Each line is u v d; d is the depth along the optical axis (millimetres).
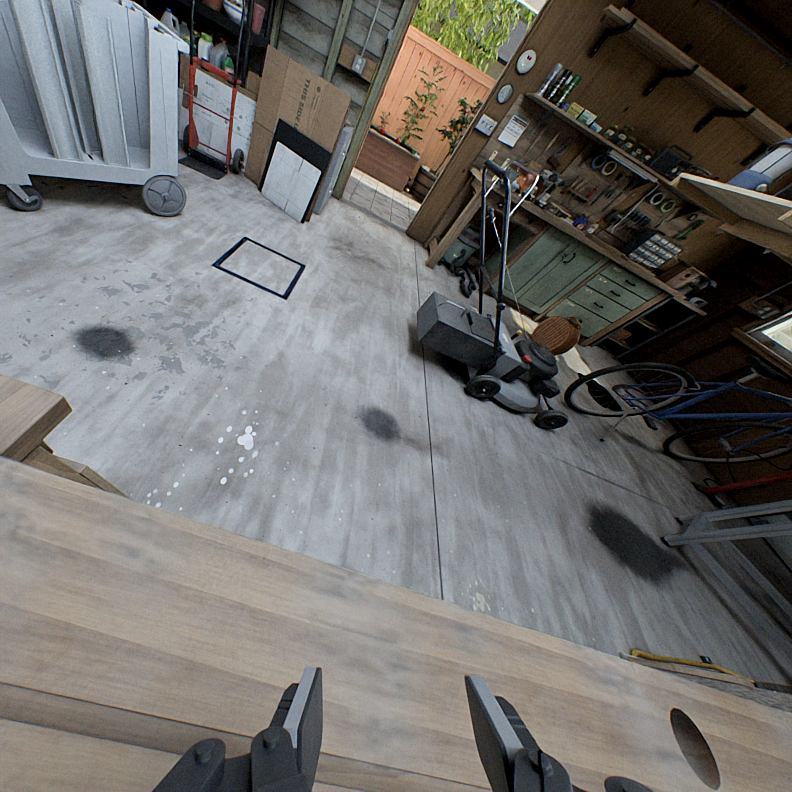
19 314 1025
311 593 256
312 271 2020
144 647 199
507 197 1060
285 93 2133
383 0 2268
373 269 2438
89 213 1507
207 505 876
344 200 3334
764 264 2742
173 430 977
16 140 1152
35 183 1494
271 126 2304
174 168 1578
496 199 2466
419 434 1413
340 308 1857
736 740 320
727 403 2597
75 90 1250
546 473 1600
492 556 1141
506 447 1610
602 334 3153
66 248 1299
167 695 190
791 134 2086
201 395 1098
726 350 2743
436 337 1653
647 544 1548
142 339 1153
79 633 192
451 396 1715
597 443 2031
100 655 190
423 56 4318
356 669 235
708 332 2917
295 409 1224
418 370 1754
